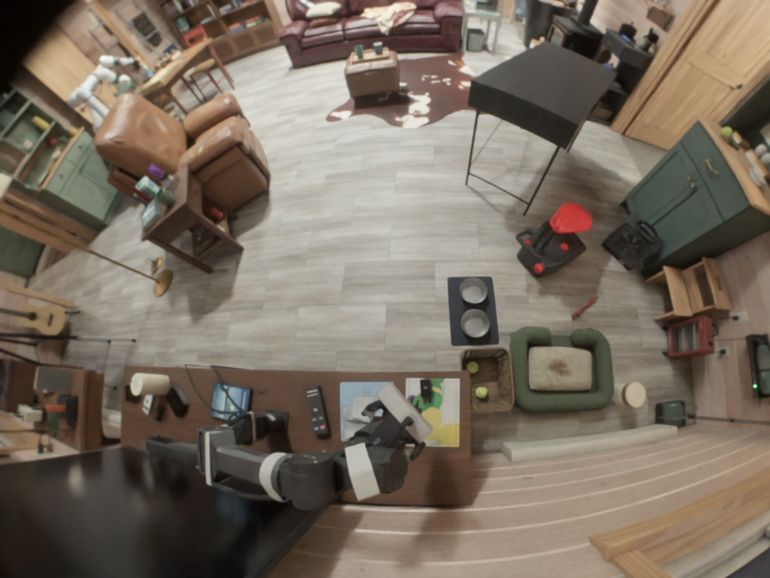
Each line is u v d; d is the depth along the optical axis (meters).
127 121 0.606
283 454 0.261
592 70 0.898
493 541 0.485
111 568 0.124
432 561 0.421
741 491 0.365
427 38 1.796
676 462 0.748
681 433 1.128
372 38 1.753
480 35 1.799
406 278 1.424
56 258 1.523
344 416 0.693
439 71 1.893
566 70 0.873
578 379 1.253
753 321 0.877
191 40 1.619
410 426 0.294
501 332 1.375
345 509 0.634
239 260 1.447
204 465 0.291
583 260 1.470
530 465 1.017
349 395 0.706
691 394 1.319
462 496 0.661
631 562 0.314
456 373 0.724
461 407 0.708
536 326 1.298
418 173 1.576
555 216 1.074
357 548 0.453
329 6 1.347
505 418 1.293
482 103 0.899
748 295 0.896
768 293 0.770
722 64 0.741
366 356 1.342
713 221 0.831
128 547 0.168
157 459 0.487
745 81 0.757
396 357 1.343
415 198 1.531
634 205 1.407
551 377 1.246
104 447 0.637
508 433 1.279
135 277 1.436
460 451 0.685
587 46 1.384
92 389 0.604
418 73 1.880
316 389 0.691
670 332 1.345
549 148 1.667
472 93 0.870
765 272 0.772
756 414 0.839
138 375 0.577
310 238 1.473
